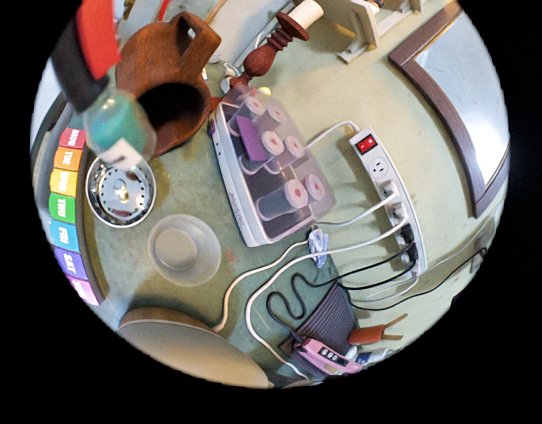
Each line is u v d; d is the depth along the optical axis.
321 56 0.331
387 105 0.228
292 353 0.056
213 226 0.160
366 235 0.234
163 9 0.178
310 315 0.132
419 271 0.094
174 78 0.094
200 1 0.369
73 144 0.051
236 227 0.180
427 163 0.167
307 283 0.178
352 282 0.223
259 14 0.449
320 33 0.329
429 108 0.162
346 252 0.255
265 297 0.131
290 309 0.127
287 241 0.220
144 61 0.082
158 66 0.086
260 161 0.148
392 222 0.181
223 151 0.209
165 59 0.092
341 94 0.298
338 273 0.241
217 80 0.368
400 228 0.167
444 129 0.139
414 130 0.189
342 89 0.296
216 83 0.356
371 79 0.248
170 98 0.187
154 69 0.083
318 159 0.331
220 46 0.549
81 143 0.061
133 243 0.082
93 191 0.064
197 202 0.165
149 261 0.083
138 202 0.103
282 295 0.140
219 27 0.483
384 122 0.234
